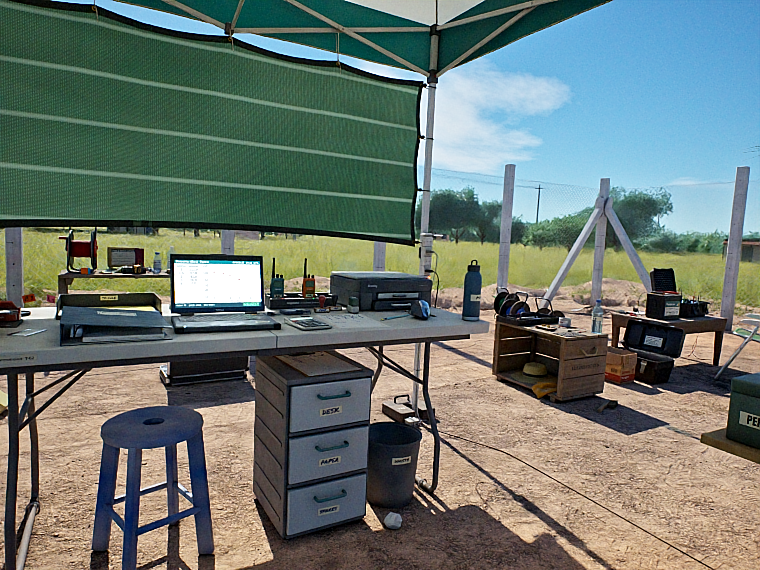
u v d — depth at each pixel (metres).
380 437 2.184
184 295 1.815
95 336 1.421
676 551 1.808
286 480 1.724
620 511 2.064
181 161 2.199
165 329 1.635
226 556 1.666
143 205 2.151
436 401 3.336
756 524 2.013
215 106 2.241
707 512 2.088
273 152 2.393
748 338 4.041
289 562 1.650
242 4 2.101
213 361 3.463
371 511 1.977
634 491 2.237
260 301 1.932
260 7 2.361
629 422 3.110
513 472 2.364
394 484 1.984
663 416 3.247
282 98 2.399
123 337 1.450
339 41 2.563
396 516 1.874
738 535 1.929
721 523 2.009
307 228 2.530
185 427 1.583
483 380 3.884
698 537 1.904
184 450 2.434
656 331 4.317
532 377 3.758
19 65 1.899
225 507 1.956
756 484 2.360
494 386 3.739
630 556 1.766
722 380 4.219
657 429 3.013
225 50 2.248
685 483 2.336
